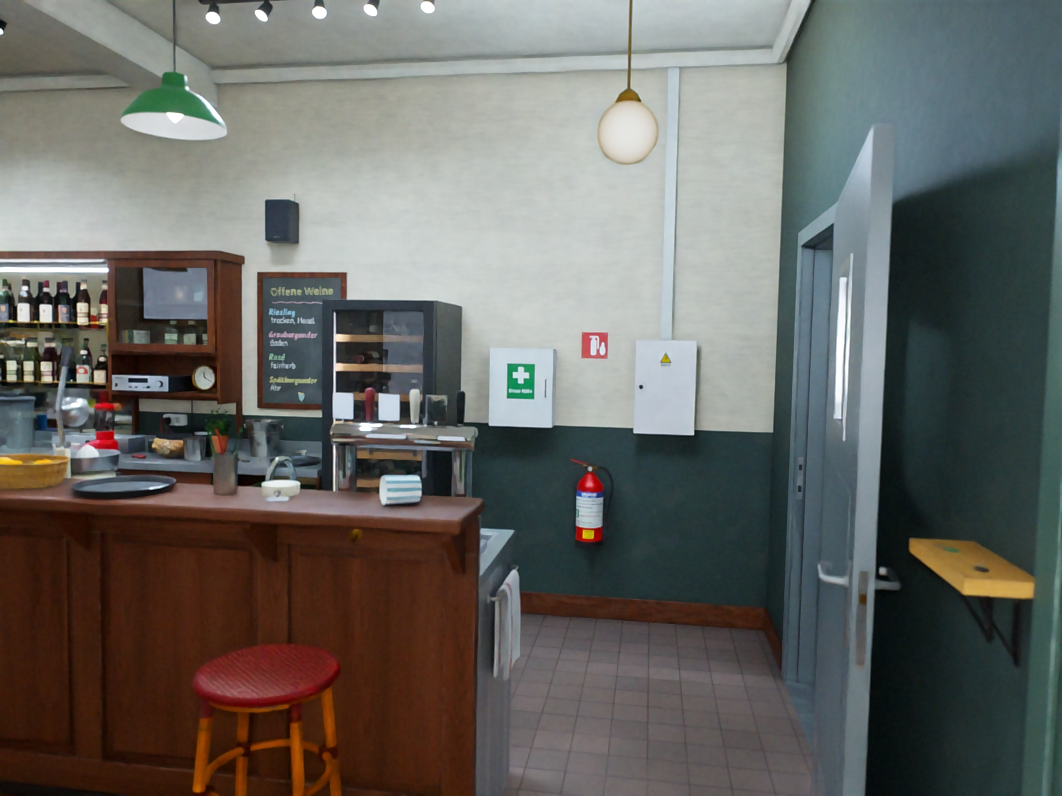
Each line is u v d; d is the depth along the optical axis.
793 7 3.595
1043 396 1.377
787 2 3.695
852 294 1.972
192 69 4.506
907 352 2.115
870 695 2.369
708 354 4.416
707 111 4.343
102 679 2.440
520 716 3.356
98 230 4.958
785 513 3.914
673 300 4.429
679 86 4.358
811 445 3.661
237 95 4.763
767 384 4.376
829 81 3.181
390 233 4.663
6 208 5.050
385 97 4.621
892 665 2.168
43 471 2.338
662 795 2.781
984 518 1.603
